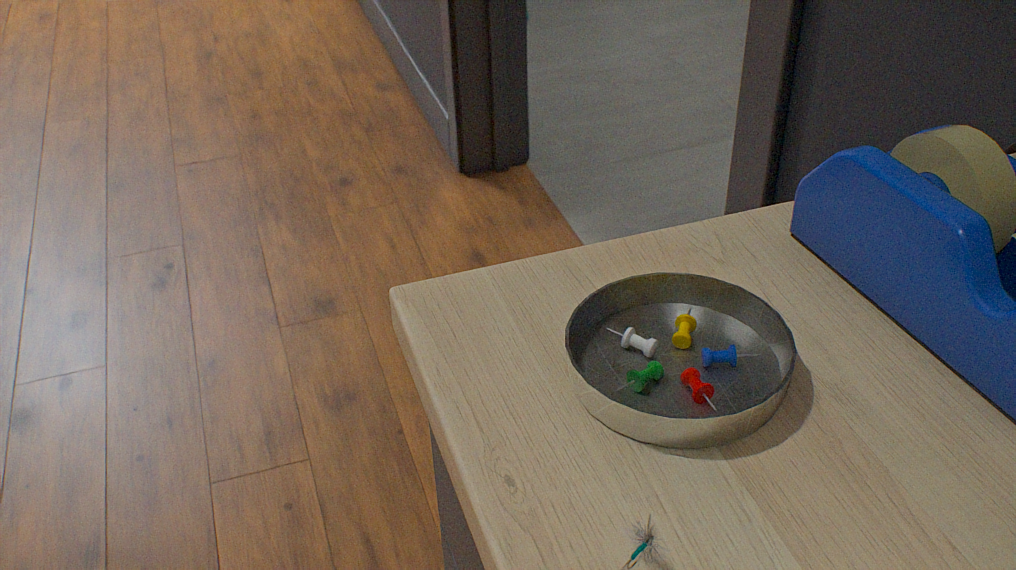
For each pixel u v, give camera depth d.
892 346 0.403
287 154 2.214
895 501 0.337
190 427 1.514
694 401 0.371
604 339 0.405
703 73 2.497
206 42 2.758
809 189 0.445
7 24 2.915
